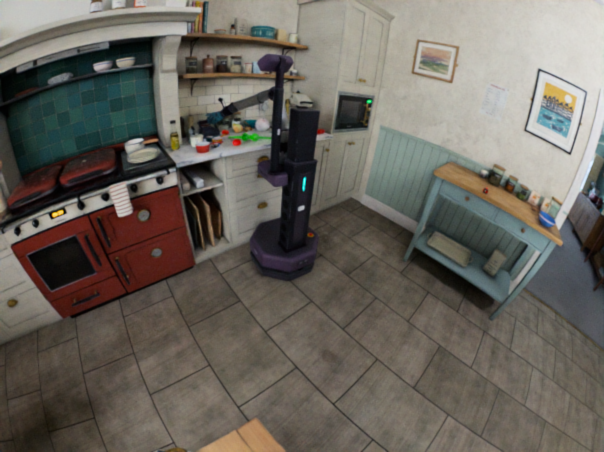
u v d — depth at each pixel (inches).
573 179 38.25
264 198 72.35
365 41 65.48
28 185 28.66
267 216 77.70
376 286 68.29
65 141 41.40
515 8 31.48
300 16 66.98
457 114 65.01
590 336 37.17
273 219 76.97
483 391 36.68
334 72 67.33
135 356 41.13
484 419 30.21
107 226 40.85
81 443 18.78
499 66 46.53
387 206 101.40
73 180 33.19
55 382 27.03
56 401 23.42
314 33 66.23
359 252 81.42
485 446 24.14
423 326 55.79
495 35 42.28
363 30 62.23
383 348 50.55
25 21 11.97
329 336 53.34
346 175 97.55
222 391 39.18
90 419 24.55
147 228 48.15
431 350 49.22
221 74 56.96
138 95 50.73
